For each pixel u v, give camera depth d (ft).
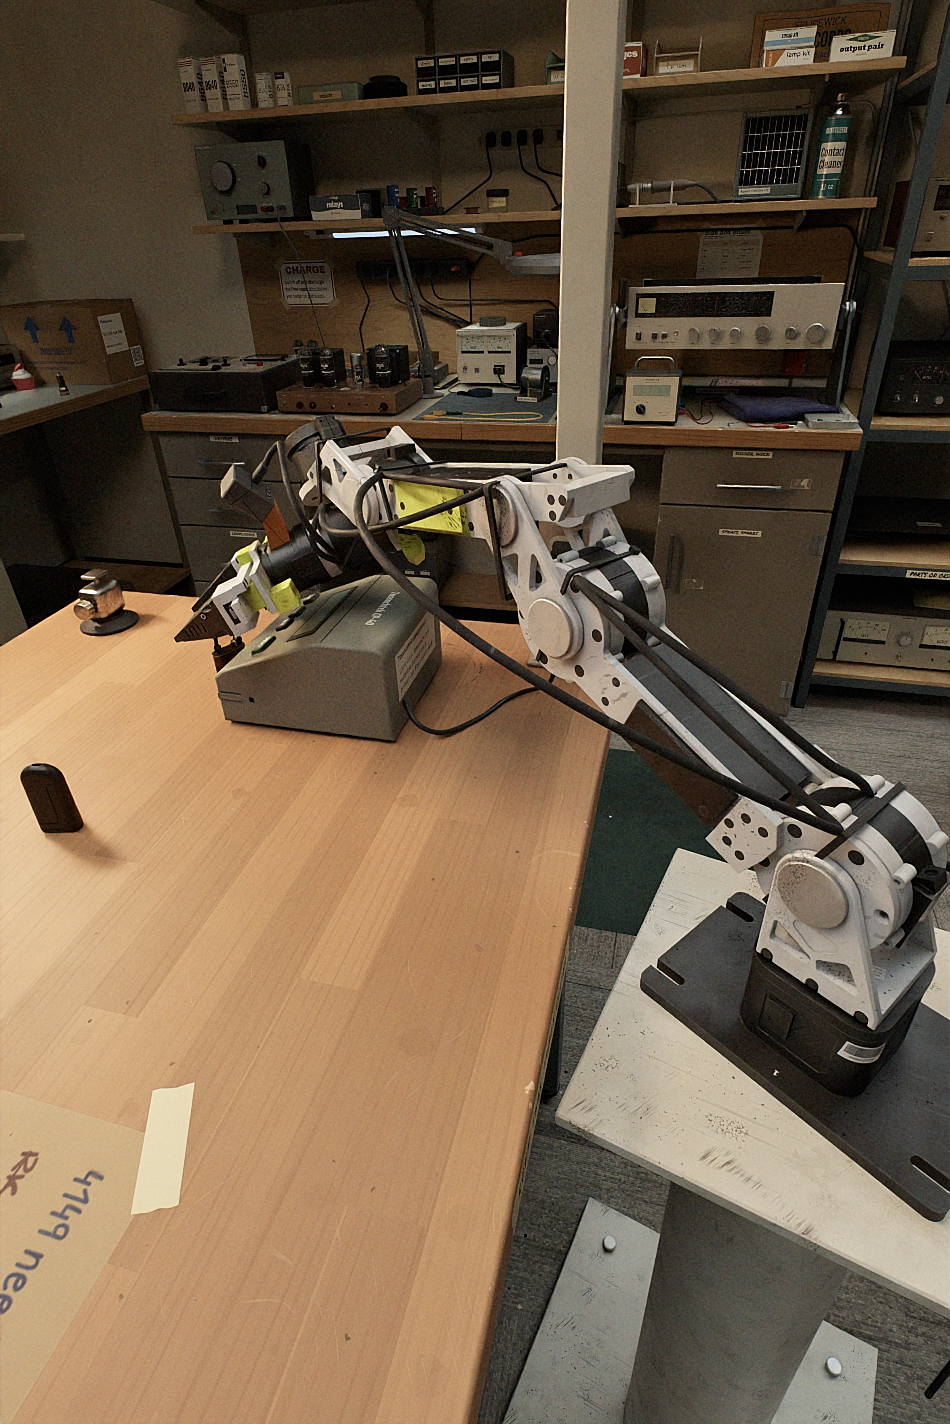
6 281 9.172
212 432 6.948
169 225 8.359
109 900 1.933
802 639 6.643
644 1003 1.784
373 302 8.155
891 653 7.357
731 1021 1.699
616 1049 1.688
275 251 8.136
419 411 6.757
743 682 6.997
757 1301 1.939
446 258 7.756
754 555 6.369
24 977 1.741
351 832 2.118
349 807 2.209
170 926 1.854
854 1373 3.272
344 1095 1.480
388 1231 1.278
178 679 2.873
